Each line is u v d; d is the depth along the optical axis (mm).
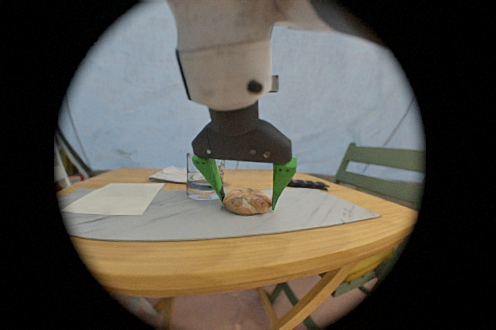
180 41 122
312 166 1357
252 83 130
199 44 113
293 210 301
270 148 193
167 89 706
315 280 929
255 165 1418
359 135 994
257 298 805
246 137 191
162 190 378
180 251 174
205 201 325
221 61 119
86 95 638
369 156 652
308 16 98
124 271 133
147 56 574
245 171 714
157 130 903
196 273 145
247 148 201
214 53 115
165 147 1044
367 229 233
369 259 449
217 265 157
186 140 1024
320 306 735
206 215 264
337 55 629
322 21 89
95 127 799
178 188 412
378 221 259
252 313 711
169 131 927
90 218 212
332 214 286
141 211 257
